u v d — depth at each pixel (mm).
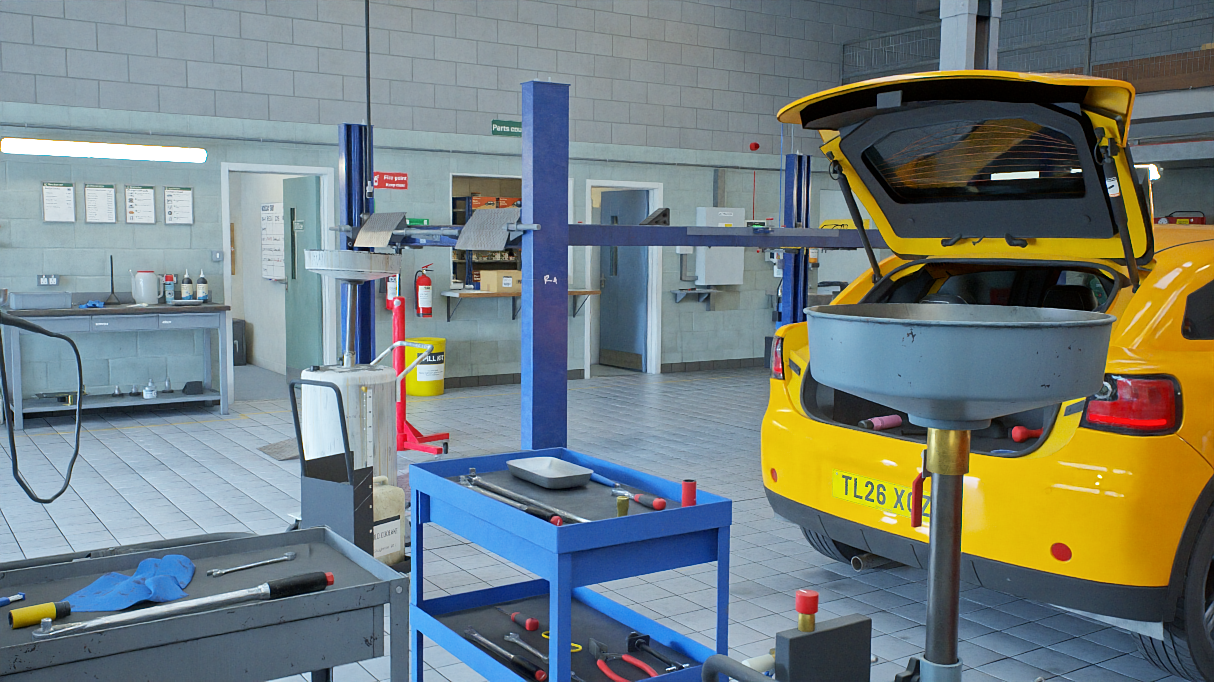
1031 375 1283
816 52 13295
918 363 1299
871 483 4090
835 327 1376
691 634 4197
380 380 5133
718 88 12537
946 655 1474
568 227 6453
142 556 2131
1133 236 3836
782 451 4549
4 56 8711
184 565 2080
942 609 1470
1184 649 3584
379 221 7938
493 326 11223
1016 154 11334
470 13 10809
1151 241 3807
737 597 4642
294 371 10933
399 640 1978
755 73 12813
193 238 9574
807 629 1552
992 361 1276
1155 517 3427
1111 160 3610
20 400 8447
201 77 9505
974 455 3754
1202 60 9950
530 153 6036
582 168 11644
